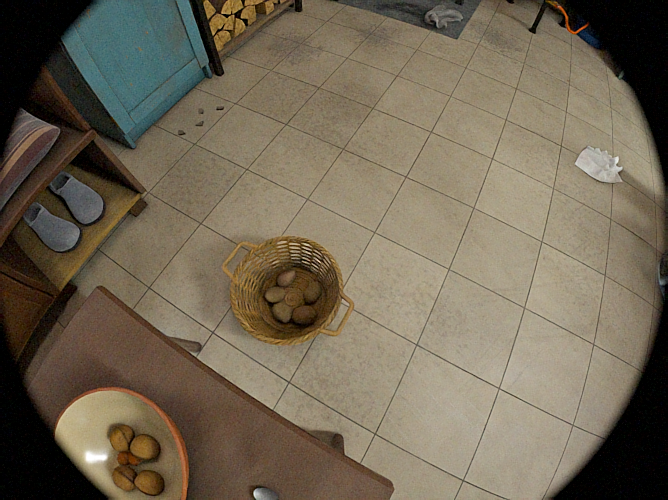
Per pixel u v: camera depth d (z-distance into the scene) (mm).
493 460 662
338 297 698
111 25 746
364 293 843
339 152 1060
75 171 917
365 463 666
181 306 822
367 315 817
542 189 1005
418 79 1241
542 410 708
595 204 984
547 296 841
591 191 1009
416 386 741
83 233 818
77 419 303
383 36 1382
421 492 636
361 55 1308
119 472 298
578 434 674
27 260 739
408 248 904
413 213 956
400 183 1005
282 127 1109
